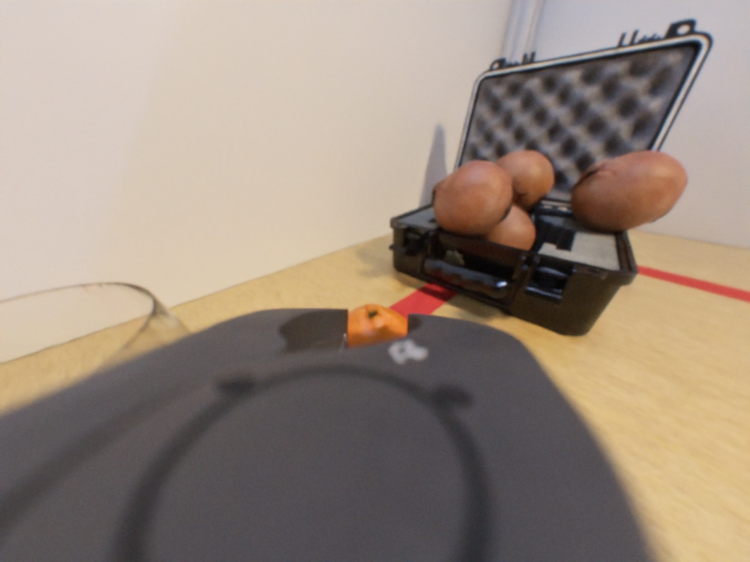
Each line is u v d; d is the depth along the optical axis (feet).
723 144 1.100
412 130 1.213
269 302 0.792
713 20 1.023
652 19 1.131
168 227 0.691
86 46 0.493
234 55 0.653
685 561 0.294
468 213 0.679
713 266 0.985
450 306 0.762
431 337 0.167
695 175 1.184
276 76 0.736
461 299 0.795
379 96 1.010
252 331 0.169
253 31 0.662
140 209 0.638
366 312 0.479
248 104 0.714
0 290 0.531
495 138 1.085
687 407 0.465
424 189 1.464
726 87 1.050
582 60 0.847
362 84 0.938
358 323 0.458
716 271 0.947
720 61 1.041
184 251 0.739
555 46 1.397
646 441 0.413
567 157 0.945
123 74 0.538
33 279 0.557
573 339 0.629
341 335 0.321
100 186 0.575
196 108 0.640
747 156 1.066
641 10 1.146
